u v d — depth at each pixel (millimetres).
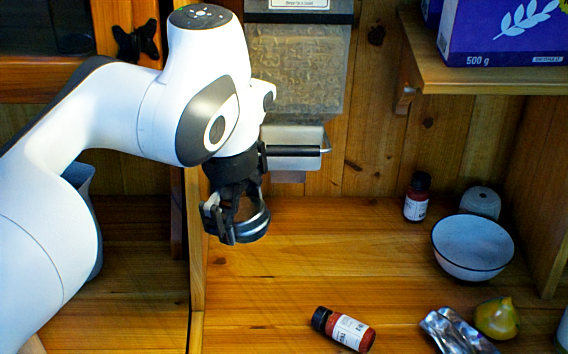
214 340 1202
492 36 1049
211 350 1186
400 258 1364
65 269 578
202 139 752
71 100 759
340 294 1289
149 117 745
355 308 1265
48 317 581
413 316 1255
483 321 1205
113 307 1250
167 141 744
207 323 1229
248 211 1013
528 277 1336
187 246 1372
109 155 1417
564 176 1198
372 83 1335
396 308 1268
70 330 1209
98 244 1271
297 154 1136
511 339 1222
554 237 1236
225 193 939
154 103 745
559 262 1235
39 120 727
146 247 1366
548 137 1262
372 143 1419
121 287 1286
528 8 1026
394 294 1293
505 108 1378
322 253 1368
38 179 610
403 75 1269
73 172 1247
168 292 1281
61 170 742
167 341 1197
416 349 1200
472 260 1360
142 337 1202
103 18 889
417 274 1333
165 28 1018
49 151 712
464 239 1387
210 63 766
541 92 1058
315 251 1372
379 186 1488
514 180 1421
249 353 1183
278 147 1133
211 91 759
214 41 765
